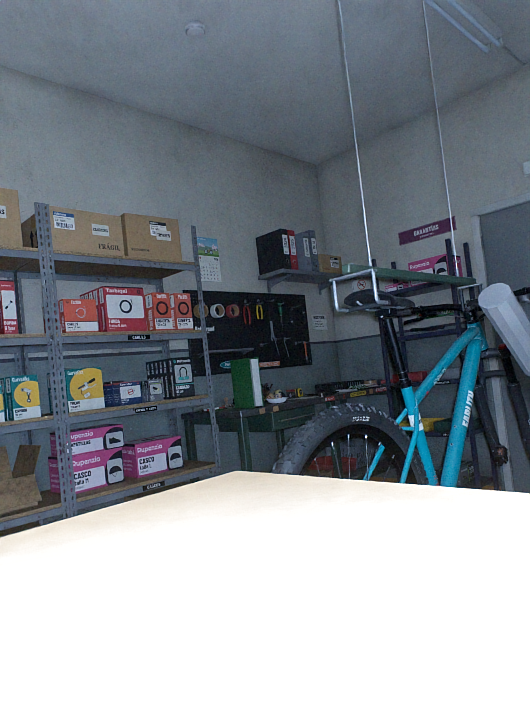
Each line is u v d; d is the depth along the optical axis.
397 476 4.120
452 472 1.622
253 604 0.230
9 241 2.532
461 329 3.718
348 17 2.907
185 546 0.321
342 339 4.846
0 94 2.973
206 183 3.982
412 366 4.350
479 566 0.244
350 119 4.122
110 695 0.172
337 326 4.880
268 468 4.116
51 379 2.541
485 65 3.552
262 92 3.585
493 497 0.354
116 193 3.429
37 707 0.169
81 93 3.329
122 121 3.519
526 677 0.159
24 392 2.466
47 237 2.671
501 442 3.849
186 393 3.111
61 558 0.324
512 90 3.693
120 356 3.323
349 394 3.907
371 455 4.307
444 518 0.320
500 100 3.753
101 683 0.179
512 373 1.878
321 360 4.713
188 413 3.519
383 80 3.601
